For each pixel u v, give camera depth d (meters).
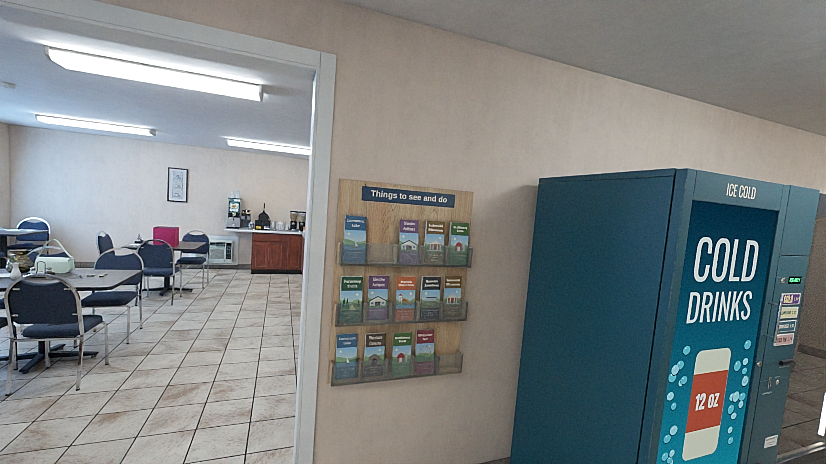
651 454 1.338
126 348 3.497
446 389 1.983
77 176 6.499
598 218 1.594
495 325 2.058
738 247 1.420
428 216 1.824
